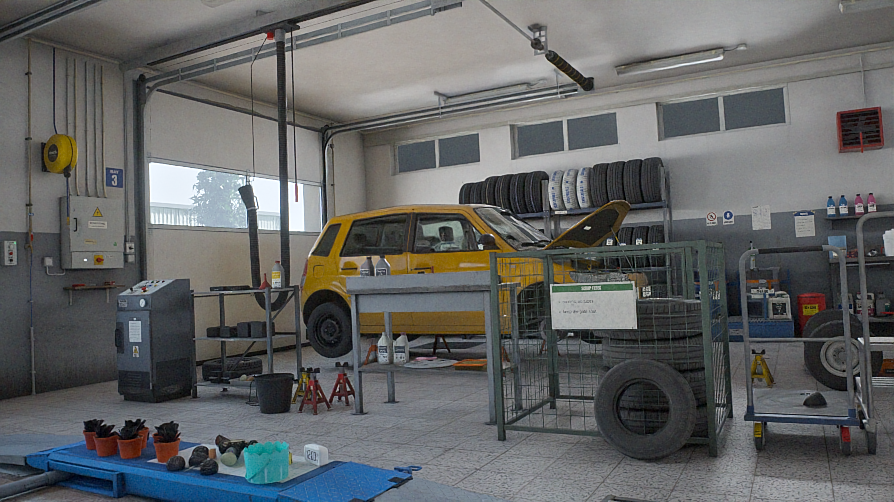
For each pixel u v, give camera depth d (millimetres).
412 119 9151
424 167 10532
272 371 5047
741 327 7459
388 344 4652
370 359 7538
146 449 3244
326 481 2646
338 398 5054
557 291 3517
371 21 5684
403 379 5982
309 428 4169
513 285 4387
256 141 8628
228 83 8006
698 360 3392
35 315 6011
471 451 3467
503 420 3663
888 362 4658
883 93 7468
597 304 3414
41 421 4688
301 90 8471
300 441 3841
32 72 6113
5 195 5836
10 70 5931
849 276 7605
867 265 7027
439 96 8936
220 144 8075
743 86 8161
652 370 3174
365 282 4505
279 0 5693
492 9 5562
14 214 5898
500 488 2849
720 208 8296
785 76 7963
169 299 5440
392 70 7828
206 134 7887
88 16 5782
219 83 7986
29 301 5936
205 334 7690
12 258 5788
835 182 7691
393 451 3536
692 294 4012
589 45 7245
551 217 9166
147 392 5257
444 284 4217
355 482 2645
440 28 6547
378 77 8079
